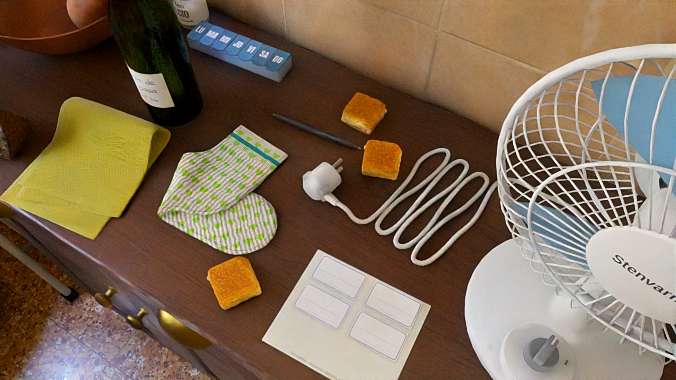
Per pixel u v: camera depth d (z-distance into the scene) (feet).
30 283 4.954
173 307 1.905
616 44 1.795
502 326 1.788
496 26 1.998
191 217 2.093
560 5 1.799
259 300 1.919
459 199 2.158
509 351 1.699
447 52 2.224
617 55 0.932
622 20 1.723
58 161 2.238
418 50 2.304
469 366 1.790
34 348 4.621
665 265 0.982
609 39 1.795
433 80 2.391
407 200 2.155
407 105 2.441
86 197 2.141
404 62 2.406
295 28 2.646
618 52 0.932
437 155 2.282
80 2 2.475
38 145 2.311
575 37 1.857
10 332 4.699
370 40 2.420
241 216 2.097
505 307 1.817
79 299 4.867
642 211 1.106
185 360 4.133
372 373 1.774
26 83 2.516
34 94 2.477
